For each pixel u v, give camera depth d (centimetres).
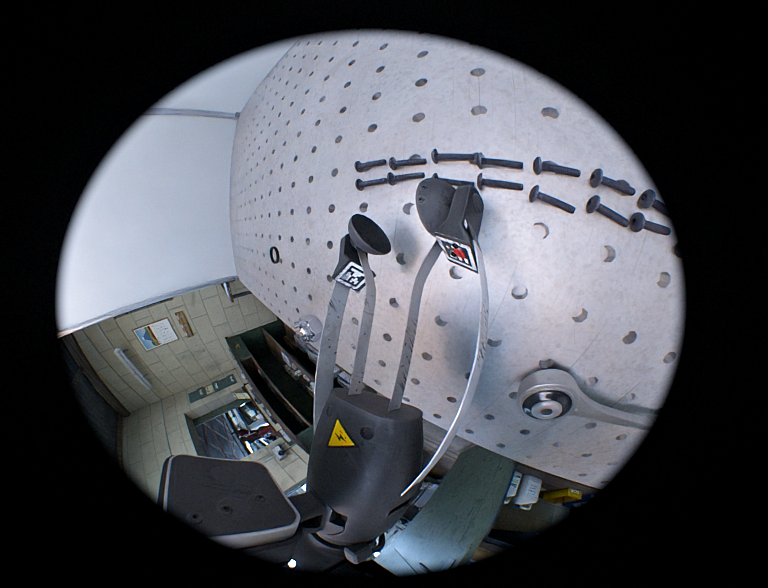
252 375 168.9
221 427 532.8
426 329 17.2
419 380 20.1
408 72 6.4
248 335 200.7
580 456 7.2
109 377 64.7
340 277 11.9
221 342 177.6
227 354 187.9
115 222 21.4
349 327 25.2
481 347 5.3
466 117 7.2
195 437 102.9
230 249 62.5
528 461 12.0
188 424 109.0
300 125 17.0
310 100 13.7
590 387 7.5
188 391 144.4
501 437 14.4
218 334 172.2
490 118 6.3
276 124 20.2
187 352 143.9
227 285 115.0
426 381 19.5
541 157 5.9
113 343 71.5
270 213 30.2
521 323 11.2
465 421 17.4
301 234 25.2
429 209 7.6
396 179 12.6
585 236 6.3
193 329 145.8
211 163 38.3
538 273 9.4
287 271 32.1
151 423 84.8
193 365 152.0
